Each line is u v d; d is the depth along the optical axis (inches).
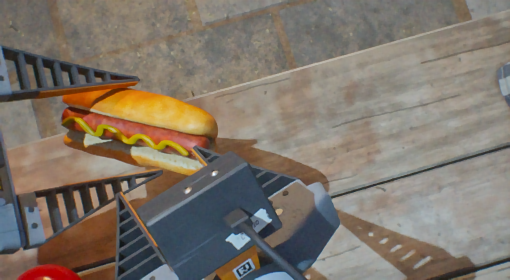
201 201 19.03
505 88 37.27
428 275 35.60
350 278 35.51
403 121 37.27
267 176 24.41
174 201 19.16
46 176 36.40
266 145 36.90
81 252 35.61
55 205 26.67
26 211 26.17
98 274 35.39
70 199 27.07
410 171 36.76
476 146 37.04
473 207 36.35
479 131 37.21
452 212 36.28
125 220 25.05
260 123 37.14
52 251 35.61
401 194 36.44
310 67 37.83
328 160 36.78
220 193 19.13
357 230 36.02
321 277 35.50
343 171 36.66
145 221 19.02
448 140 37.09
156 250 23.36
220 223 19.28
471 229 36.11
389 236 35.98
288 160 36.75
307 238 21.99
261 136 37.00
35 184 36.31
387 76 37.78
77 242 35.72
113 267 35.47
